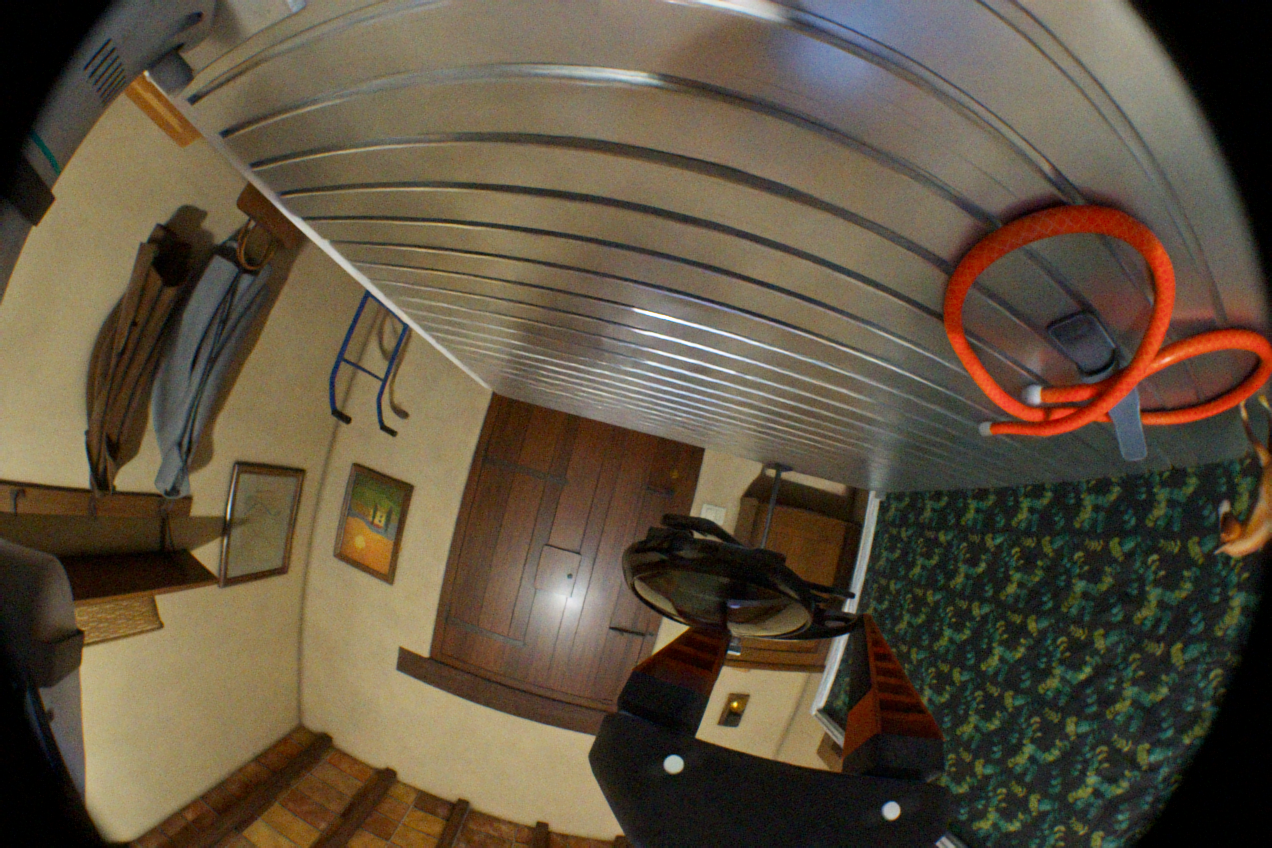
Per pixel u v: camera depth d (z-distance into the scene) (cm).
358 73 12.1
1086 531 31.3
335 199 24.8
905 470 68.9
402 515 155.3
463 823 116.3
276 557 124.3
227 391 89.3
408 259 35.5
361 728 133.9
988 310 18.1
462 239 30.2
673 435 100.5
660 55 11.3
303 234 83.1
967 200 12.7
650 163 18.2
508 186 23.3
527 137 18.4
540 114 15.8
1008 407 23.1
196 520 78.5
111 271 32.3
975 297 17.8
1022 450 35.9
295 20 7.3
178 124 27.7
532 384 83.6
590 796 135.9
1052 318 14.7
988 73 5.7
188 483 67.3
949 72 6.8
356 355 165.4
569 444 168.6
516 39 11.1
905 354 28.4
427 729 138.1
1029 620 38.0
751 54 10.1
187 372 63.4
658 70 12.1
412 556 154.5
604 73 13.5
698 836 5.5
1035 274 12.9
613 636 154.6
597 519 163.6
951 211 13.1
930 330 23.6
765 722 147.3
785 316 30.1
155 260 42.7
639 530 163.6
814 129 13.1
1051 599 34.7
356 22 9.0
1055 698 24.6
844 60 8.8
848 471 85.6
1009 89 5.6
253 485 108.4
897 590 81.4
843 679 87.7
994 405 29.2
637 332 42.4
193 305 62.2
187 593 70.9
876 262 19.7
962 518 65.9
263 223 67.1
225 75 9.2
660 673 11.9
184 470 66.8
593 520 163.4
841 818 5.2
